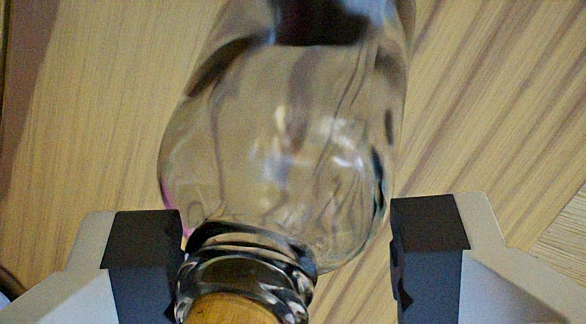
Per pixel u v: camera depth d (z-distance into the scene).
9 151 0.239
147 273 0.118
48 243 0.265
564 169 0.208
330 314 0.265
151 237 0.123
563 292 0.106
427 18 0.186
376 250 0.241
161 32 0.201
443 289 0.120
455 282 0.119
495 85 0.195
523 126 0.202
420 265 0.118
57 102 0.223
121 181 0.239
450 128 0.206
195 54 0.204
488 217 0.123
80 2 0.199
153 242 0.122
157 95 0.215
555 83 0.192
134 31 0.202
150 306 0.121
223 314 0.110
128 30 0.203
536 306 0.105
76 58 0.211
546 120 0.199
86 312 0.115
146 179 0.237
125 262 0.118
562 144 0.203
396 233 0.128
